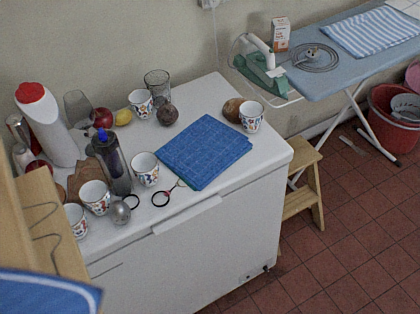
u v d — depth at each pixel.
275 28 1.473
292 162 1.755
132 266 1.225
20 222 0.318
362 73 1.444
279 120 2.166
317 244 1.969
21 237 0.306
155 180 1.176
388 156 2.287
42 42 1.240
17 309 0.264
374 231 1.999
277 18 1.499
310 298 1.797
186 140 1.291
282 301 1.795
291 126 2.264
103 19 1.292
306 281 1.849
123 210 1.073
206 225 1.293
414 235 1.972
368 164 2.280
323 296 1.799
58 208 0.663
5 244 0.303
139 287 1.335
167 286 1.437
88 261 1.085
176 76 1.600
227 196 1.242
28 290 0.273
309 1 1.704
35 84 1.149
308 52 1.496
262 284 1.852
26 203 0.674
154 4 1.348
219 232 1.370
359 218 2.052
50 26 1.220
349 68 1.467
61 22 1.229
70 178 1.221
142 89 1.360
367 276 1.849
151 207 1.147
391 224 2.019
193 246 1.341
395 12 1.677
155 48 1.464
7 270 0.283
